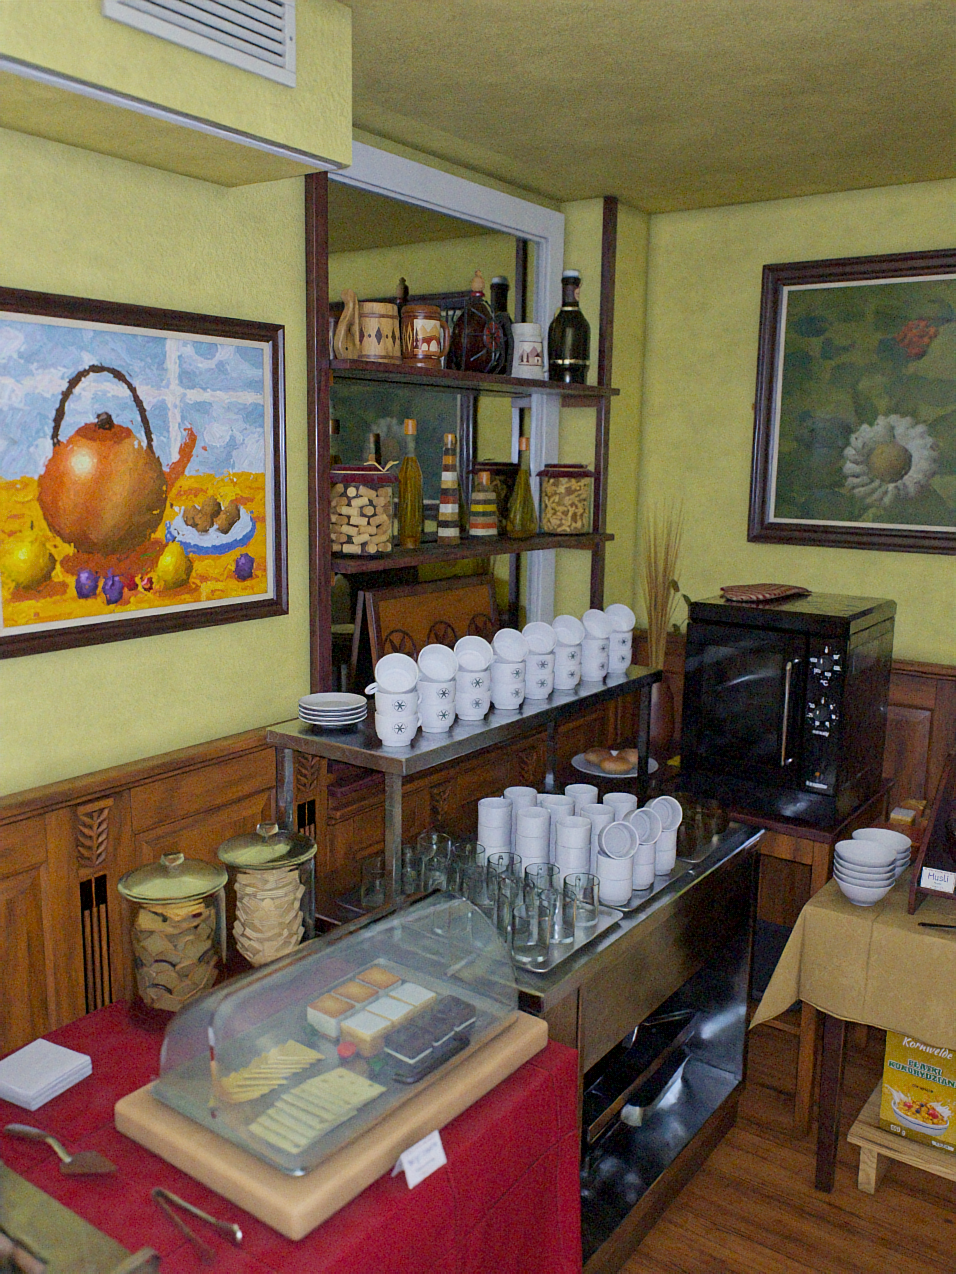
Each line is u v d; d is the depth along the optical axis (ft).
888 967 8.040
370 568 8.094
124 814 6.736
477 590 10.428
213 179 6.767
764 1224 8.470
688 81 7.372
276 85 5.849
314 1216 4.626
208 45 5.414
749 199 10.792
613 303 10.954
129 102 5.162
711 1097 9.286
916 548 10.365
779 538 11.143
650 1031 9.660
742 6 6.116
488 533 9.730
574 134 8.657
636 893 7.819
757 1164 9.182
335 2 6.131
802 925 8.422
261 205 7.209
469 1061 5.664
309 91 6.046
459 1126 5.386
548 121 8.323
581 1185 8.151
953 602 10.313
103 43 4.988
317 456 7.762
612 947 7.044
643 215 11.457
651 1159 8.462
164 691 7.005
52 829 6.328
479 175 9.940
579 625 8.779
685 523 11.806
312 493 7.826
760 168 9.605
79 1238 4.363
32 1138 5.165
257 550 7.479
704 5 6.111
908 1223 8.506
